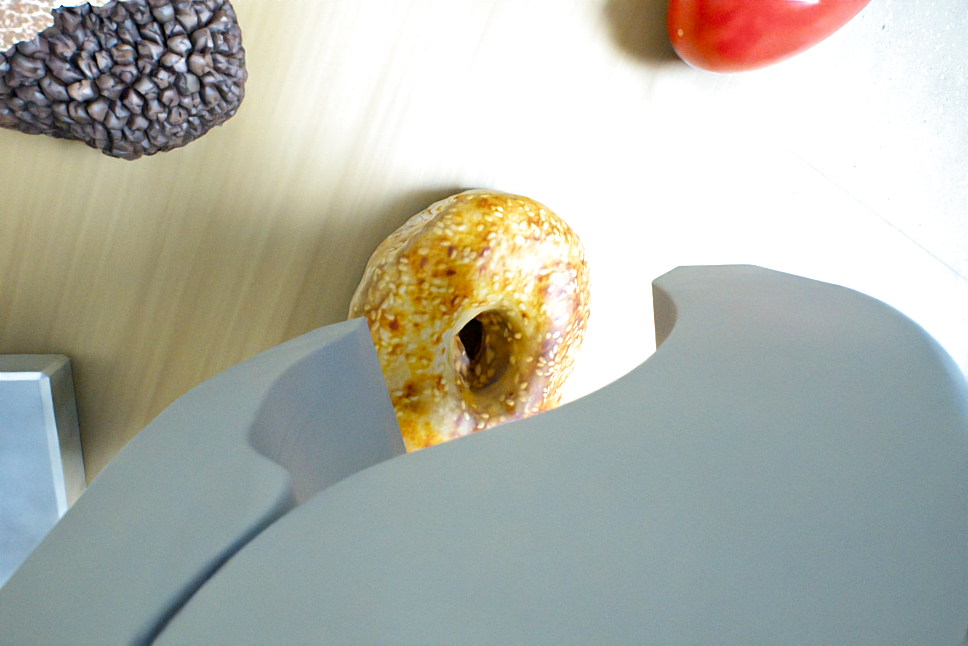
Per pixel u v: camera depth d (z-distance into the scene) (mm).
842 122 1119
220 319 157
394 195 160
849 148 1148
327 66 143
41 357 141
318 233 157
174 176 141
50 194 134
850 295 61
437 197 165
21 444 135
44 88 93
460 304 144
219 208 147
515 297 152
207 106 109
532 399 162
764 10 136
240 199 148
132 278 146
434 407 150
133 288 147
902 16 1075
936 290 1404
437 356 148
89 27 91
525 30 156
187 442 56
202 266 150
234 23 110
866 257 1279
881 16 1059
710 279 83
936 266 1371
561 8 157
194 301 153
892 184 1224
